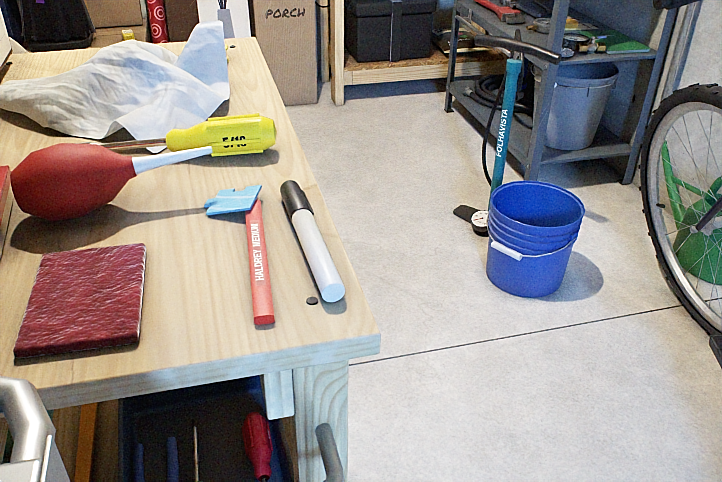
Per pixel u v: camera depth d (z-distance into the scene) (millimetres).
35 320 386
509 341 1616
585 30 2244
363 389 1478
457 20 2627
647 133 1661
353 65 2799
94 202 481
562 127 2174
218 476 791
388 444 1351
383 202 2173
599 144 2269
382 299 1748
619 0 2237
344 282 434
